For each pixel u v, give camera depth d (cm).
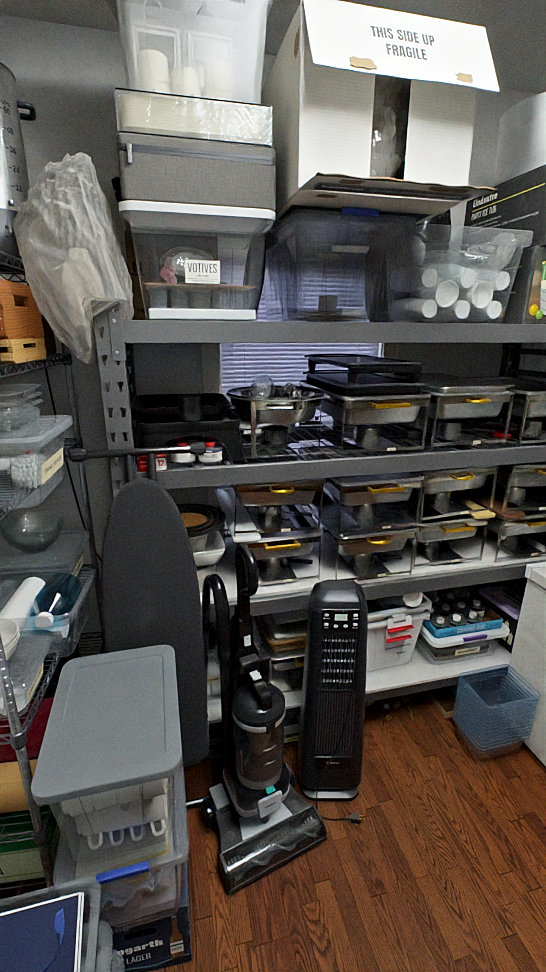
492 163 212.8
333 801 180.2
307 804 171.7
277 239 176.7
